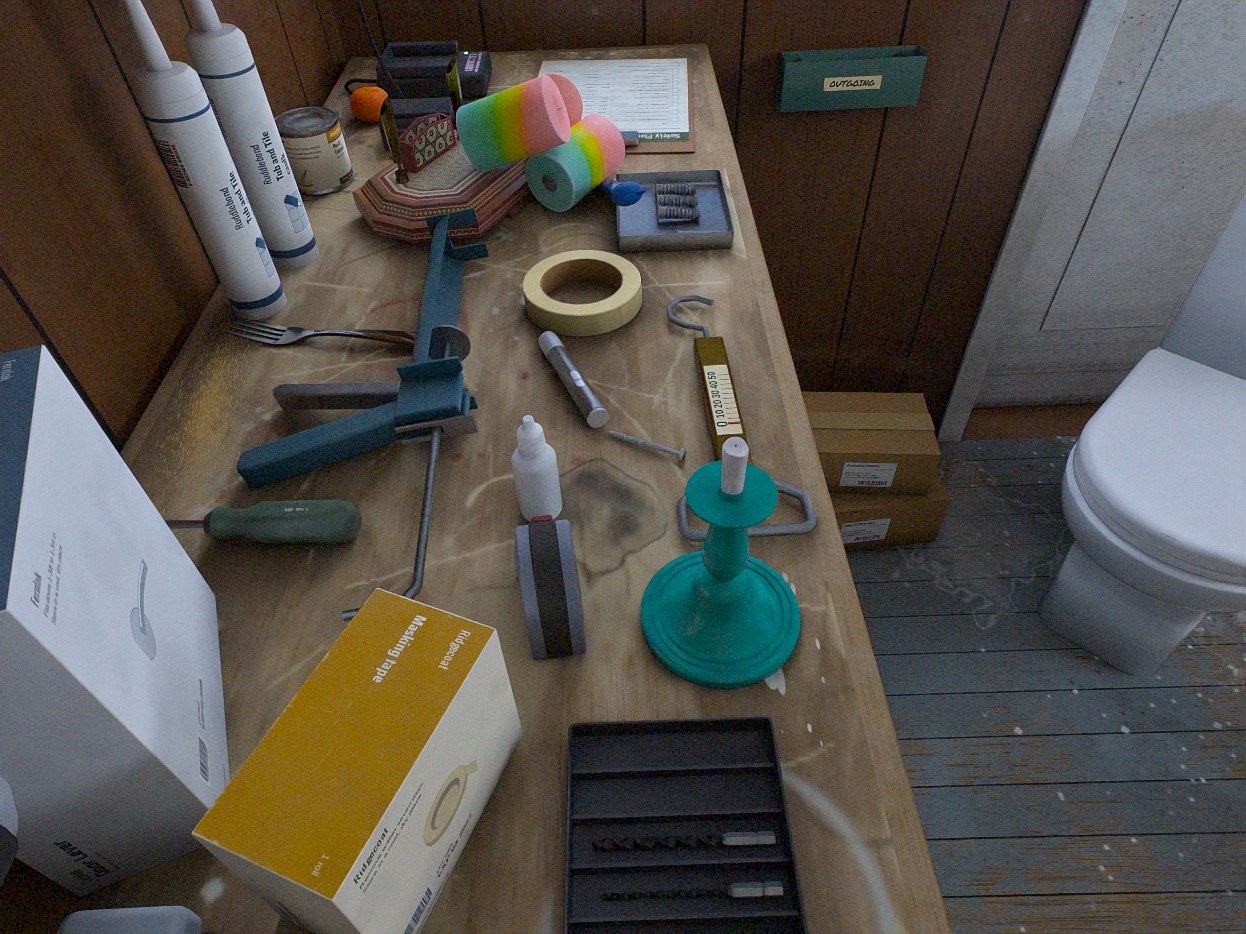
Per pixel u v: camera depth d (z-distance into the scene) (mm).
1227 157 1521
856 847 421
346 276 821
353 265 835
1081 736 1393
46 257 599
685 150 992
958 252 1559
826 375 1769
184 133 646
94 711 333
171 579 467
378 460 633
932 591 1610
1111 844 1271
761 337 728
